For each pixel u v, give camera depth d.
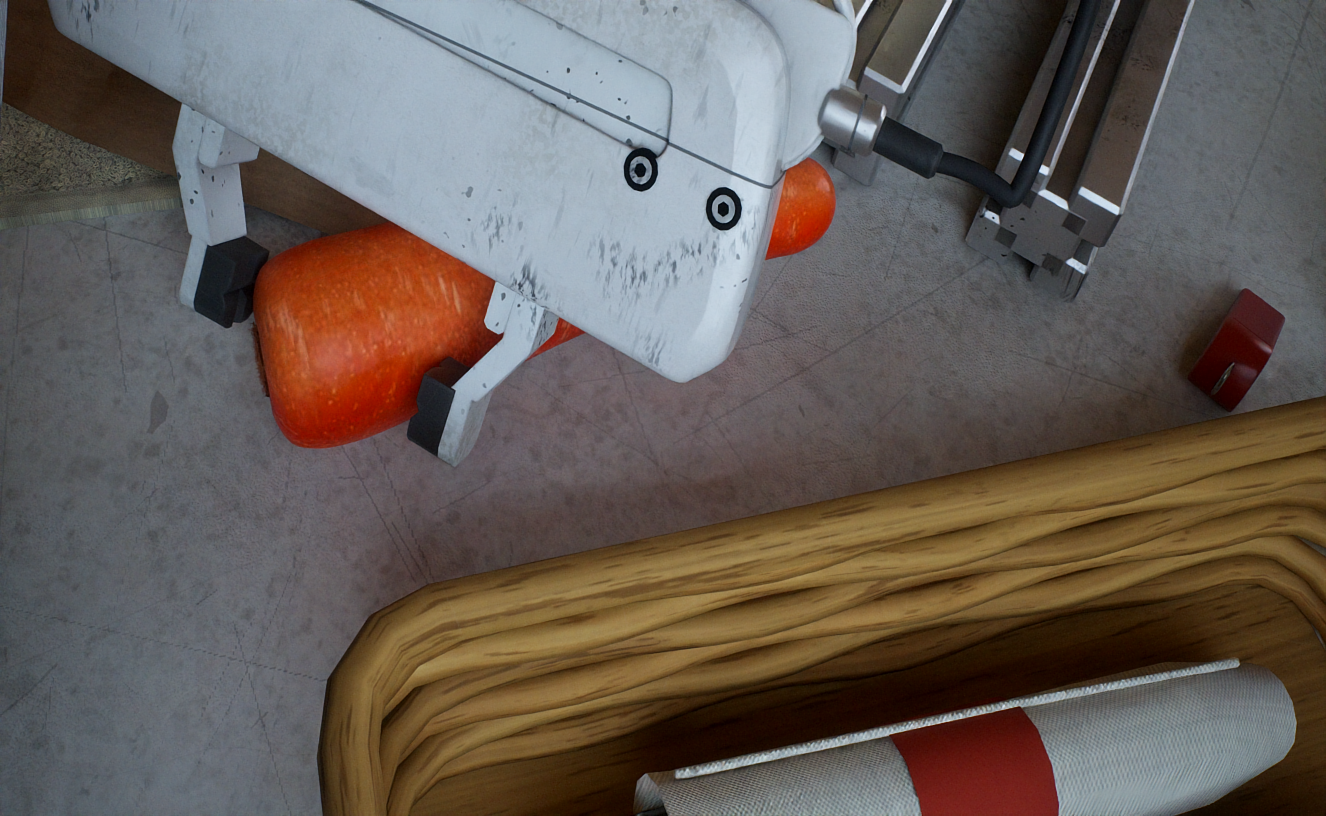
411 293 0.328
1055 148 0.397
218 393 0.359
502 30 0.289
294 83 0.304
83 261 0.378
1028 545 0.315
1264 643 0.352
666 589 0.270
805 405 0.383
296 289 0.322
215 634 0.321
